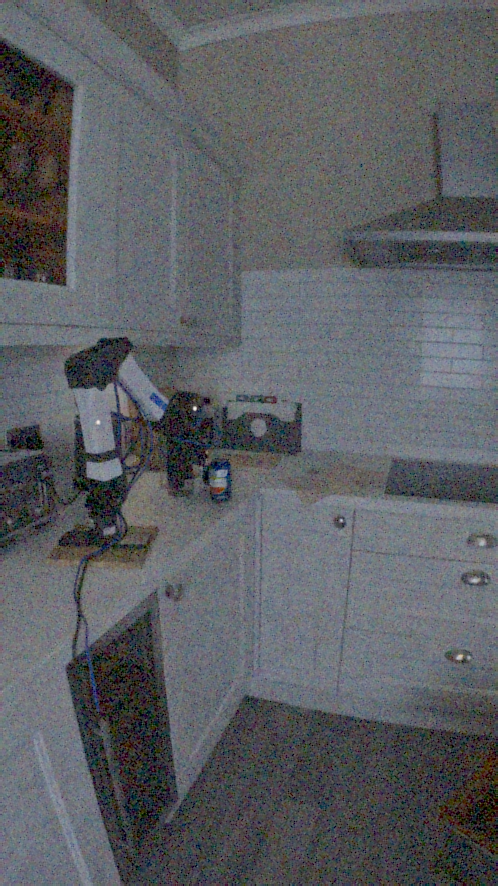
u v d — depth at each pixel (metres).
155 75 1.101
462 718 1.465
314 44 1.652
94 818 0.733
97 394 0.898
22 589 0.795
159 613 0.965
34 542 1.014
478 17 1.383
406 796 1.225
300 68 1.703
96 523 0.958
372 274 1.816
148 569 0.903
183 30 1.751
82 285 1.054
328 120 1.726
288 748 1.472
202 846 1.078
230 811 1.206
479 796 0.825
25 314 0.895
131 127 1.139
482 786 0.834
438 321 1.764
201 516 1.215
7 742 0.545
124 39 1.472
